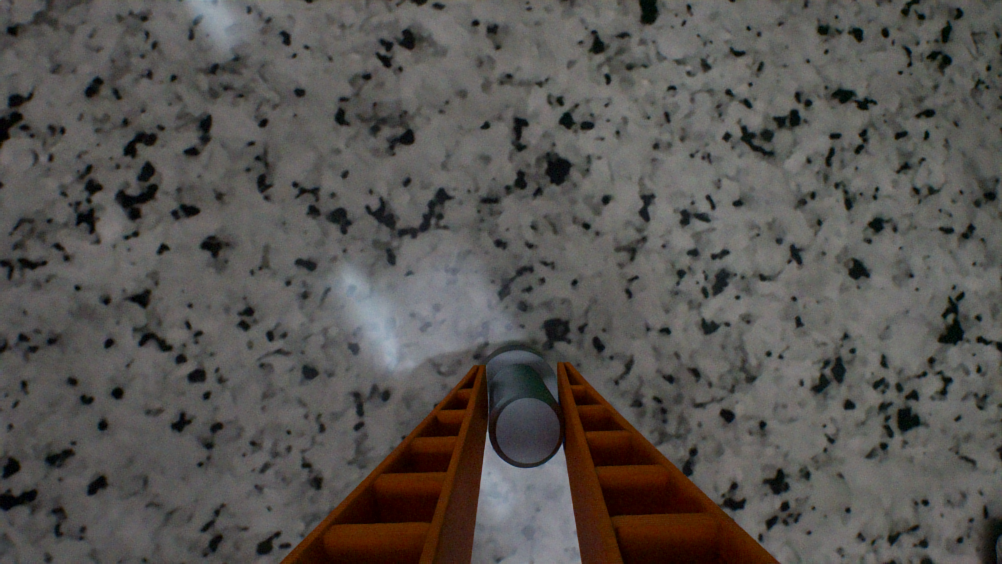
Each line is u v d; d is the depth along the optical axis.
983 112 0.190
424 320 0.168
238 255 0.165
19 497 0.154
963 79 0.190
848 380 0.178
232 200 0.166
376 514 0.073
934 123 0.188
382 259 0.168
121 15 0.167
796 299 0.179
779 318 0.178
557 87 0.177
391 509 0.073
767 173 0.181
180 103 0.167
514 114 0.175
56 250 0.160
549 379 0.150
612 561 0.053
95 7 0.167
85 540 0.155
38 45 0.165
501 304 0.170
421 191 0.171
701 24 0.183
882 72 0.188
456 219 0.171
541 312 0.171
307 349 0.164
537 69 0.177
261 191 0.167
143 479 0.158
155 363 0.160
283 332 0.164
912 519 0.176
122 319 0.160
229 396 0.161
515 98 0.176
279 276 0.165
